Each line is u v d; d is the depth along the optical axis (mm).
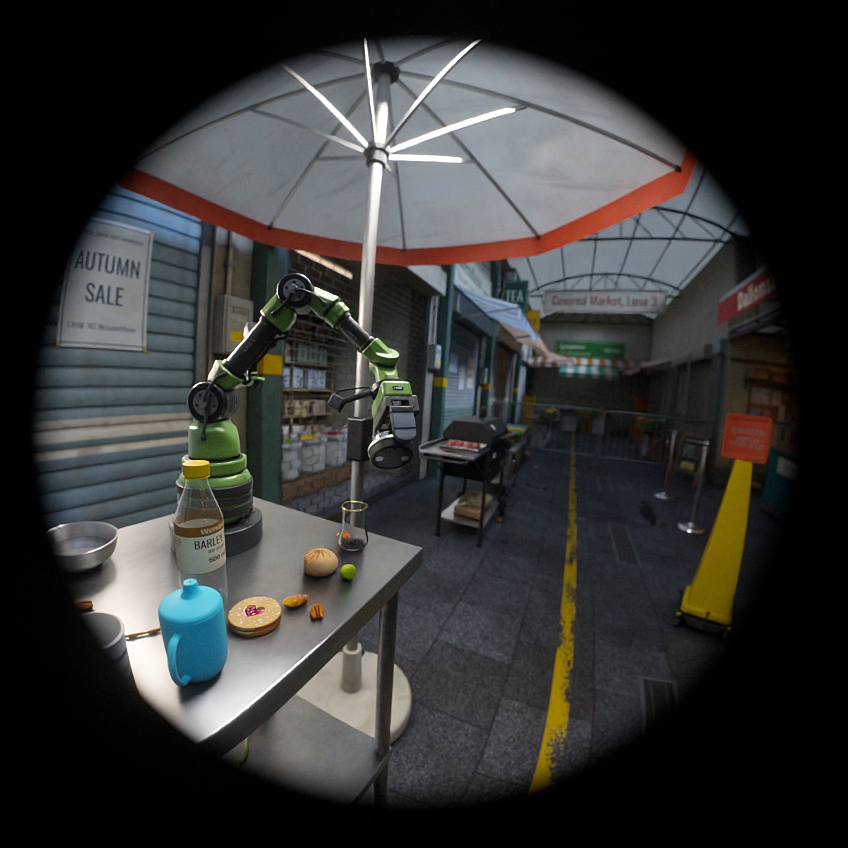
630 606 2006
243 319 1844
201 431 579
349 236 1925
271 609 440
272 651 382
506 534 3081
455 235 1857
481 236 1825
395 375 626
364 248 1053
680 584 2242
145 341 1507
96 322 1288
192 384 1769
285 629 423
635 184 1152
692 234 5930
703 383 6852
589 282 10479
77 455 1275
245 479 632
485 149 1269
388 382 579
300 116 1136
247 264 1918
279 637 407
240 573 540
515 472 4681
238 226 1633
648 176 1087
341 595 512
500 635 1749
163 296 1559
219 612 327
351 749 723
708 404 6324
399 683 1316
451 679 1438
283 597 491
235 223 1614
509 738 1137
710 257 6315
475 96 1027
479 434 2752
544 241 1705
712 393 6156
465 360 6145
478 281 5878
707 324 6617
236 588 498
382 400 580
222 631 331
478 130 1179
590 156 1114
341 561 613
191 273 1673
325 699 1186
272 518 776
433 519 3327
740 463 1638
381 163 1022
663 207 5450
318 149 1336
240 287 1901
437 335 4681
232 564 564
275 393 2048
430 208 1687
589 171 1184
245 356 600
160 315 1566
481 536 2788
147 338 1516
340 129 1246
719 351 5526
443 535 2980
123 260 1346
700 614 1676
